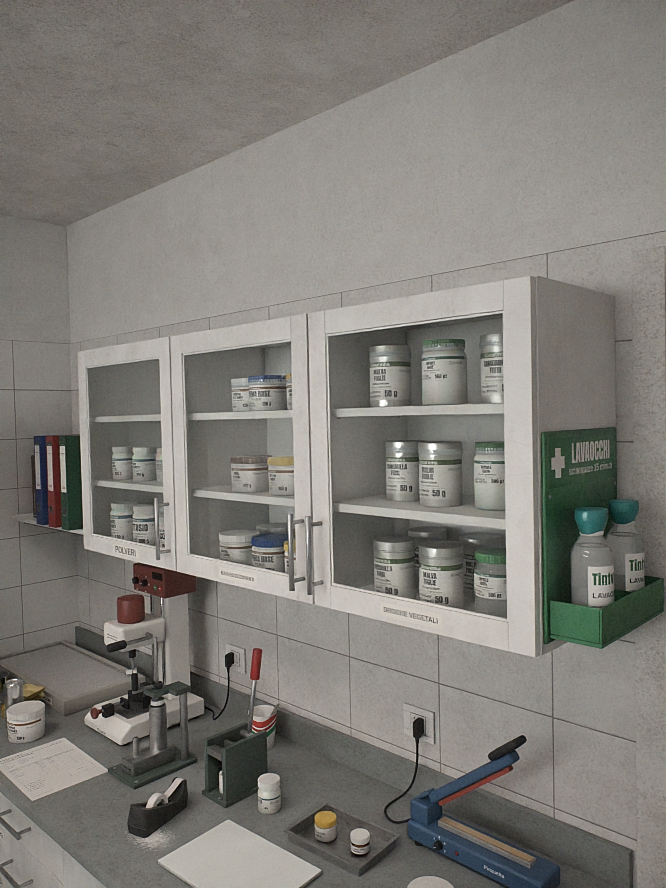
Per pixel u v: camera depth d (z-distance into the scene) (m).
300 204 2.017
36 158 2.233
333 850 1.565
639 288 1.359
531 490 1.173
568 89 1.456
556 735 1.527
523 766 1.585
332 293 1.943
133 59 1.635
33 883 1.854
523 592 1.191
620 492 1.410
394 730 1.844
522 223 1.539
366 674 1.905
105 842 1.616
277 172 2.079
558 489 1.214
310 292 2.003
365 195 1.847
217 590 2.357
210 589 2.385
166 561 1.948
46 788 1.859
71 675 2.573
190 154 2.229
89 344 2.902
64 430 3.011
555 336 1.220
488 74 1.583
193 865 1.508
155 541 1.902
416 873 1.482
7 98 1.816
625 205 1.385
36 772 1.945
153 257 2.554
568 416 1.258
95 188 2.533
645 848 1.393
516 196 1.547
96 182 2.470
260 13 1.460
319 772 1.912
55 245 2.982
